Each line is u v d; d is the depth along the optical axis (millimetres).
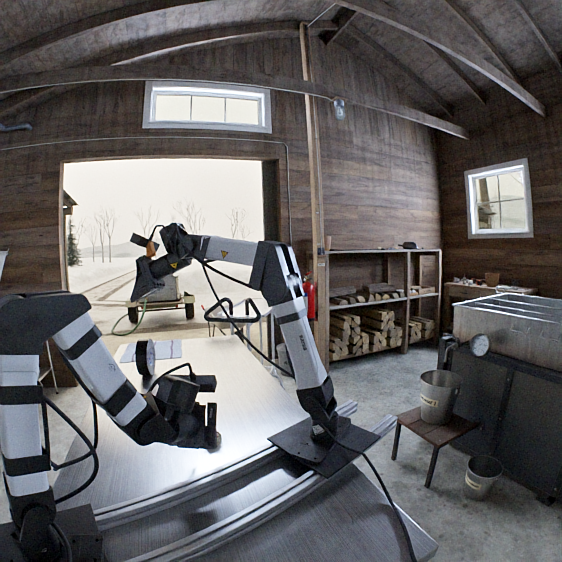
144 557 313
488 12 1917
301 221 3395
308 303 2968
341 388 2750
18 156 2334
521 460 1105
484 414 1395
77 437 655
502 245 3209
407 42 2887
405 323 3475
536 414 1074
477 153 3381
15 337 260
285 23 2759
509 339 1293
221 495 505
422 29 1564
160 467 582
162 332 5039
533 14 1630
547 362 1065
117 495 473
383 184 3745
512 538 801
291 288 621
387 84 3693
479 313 1492
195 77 2259
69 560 241
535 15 1625
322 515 443
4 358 255
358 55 3478
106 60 2220
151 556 318
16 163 2333
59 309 305
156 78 2168
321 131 3399
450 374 1573
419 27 1554
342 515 437
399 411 2205
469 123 3398
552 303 1540
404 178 3860
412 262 3997
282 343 3330
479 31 2174
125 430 382
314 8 2615
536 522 827
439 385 1615
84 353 347
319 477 517
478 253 3593
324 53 3340
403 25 1506
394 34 2856
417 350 3600
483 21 2053
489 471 1192
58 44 1724
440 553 864
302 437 656
